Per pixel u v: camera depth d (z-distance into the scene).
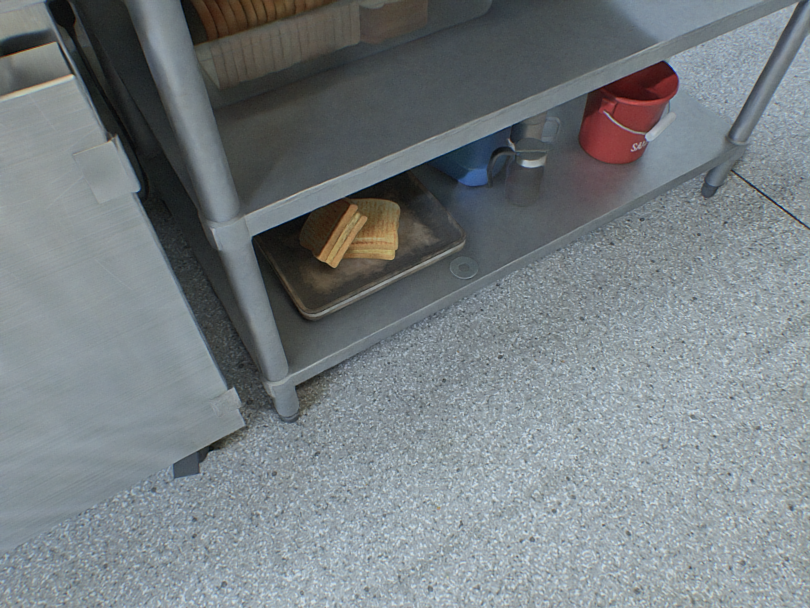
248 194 0.722
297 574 0.991
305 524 1.036
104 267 0.599
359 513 1.047
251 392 1.175
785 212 1.455
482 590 0.979
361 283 1.087
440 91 0.836
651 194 1.266
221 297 1.092
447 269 1.133
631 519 1.045
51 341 0.629
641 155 1.302
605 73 0.883
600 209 1.222
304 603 0.966
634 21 0.937
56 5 1.049
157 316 0.686
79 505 0.868
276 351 0.932
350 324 1.062
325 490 1.069
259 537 1.023
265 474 1.084
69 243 0.559
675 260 1.369
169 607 0.962
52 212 0.528
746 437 1.131
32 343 0.617
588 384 1.191
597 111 1.222
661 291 1.320
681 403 1.169
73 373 0.678
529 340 1.247
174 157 0.757
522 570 0.997
